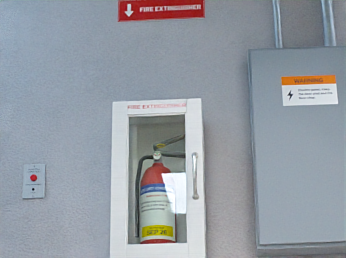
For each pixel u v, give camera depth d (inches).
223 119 103.83
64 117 105.44
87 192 101.54
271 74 101.08
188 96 105.32
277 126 98.54
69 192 101.70
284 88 100.27
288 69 101.18
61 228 100.07
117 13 110.52
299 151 97.20
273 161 96.97
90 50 108.73
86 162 102.99
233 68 106.33
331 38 104.31
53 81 107.44
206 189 100.64
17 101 106.76
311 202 94.83
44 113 105.85
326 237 93.20
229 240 98.12
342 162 96.33
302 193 95.30
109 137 104.00
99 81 106.97
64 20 110.71
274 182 96.02
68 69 107.93
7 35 110.52
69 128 104.84
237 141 102.63
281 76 100.90
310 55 101.68
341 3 108.81
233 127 103.35
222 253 97.61
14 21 111.25
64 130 104.78
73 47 109.08
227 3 109.93
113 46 108.71
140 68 107.24
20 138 104.81
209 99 104.96
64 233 99.82
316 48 102.03
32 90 107.18
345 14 108.16
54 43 109.52
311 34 107.39
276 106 99.49
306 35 107.38
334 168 96.13
